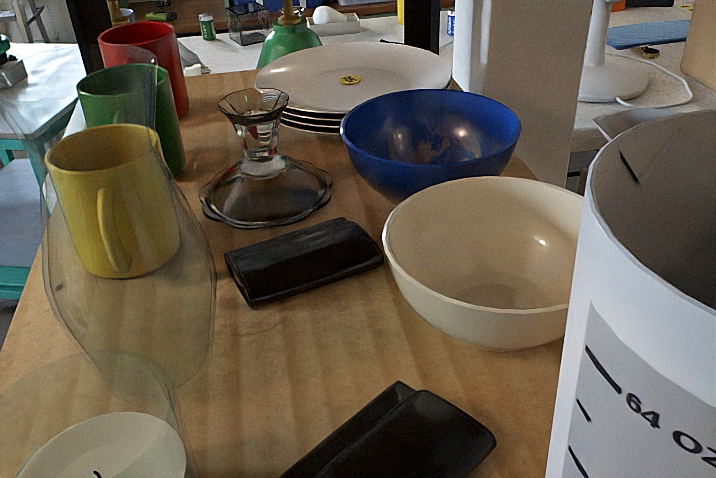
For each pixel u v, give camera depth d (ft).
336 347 1.465
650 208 0.735
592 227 0.546
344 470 1.138
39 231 5.772
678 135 0.694
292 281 1.595
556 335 1.257
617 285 0.513
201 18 5.363
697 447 0.491
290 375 1.403
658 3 5.493
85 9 2.670
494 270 1.597
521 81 2.969
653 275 0.471
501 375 1.374
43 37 9.826
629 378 0.527
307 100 2.370
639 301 0.490
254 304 1.557
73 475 1.041
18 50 6.324
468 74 3.133
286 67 2.574
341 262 1.642
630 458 0.557
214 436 1.281
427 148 2.060
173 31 2.376
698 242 0.775
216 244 1.816
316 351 1.458
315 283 1.607
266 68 2.529
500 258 1.598
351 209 1.931
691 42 4.288
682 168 0.718
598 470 0.607
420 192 1.538
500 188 1.582
